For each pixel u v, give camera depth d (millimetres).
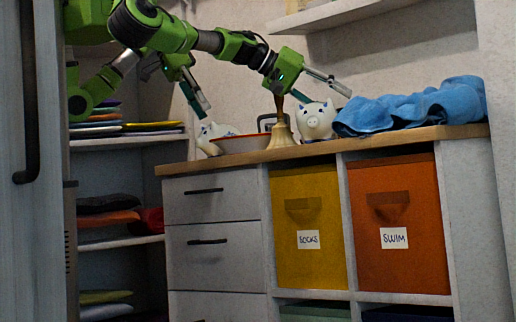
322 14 2738
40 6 1307
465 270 1933
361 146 2119
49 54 1302
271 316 2378
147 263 3698
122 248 3657
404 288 2032
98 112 3339
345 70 2872
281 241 2369
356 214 2155
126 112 3761
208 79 3448
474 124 2012
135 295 3655
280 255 2370
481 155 2016
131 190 3717
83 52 3565
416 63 2643
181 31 2224
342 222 2182
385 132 2064
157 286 3635
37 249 1249
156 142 3521
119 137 3418
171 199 2756
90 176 3634
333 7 2701
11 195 1242
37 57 1292
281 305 2391
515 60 1973
